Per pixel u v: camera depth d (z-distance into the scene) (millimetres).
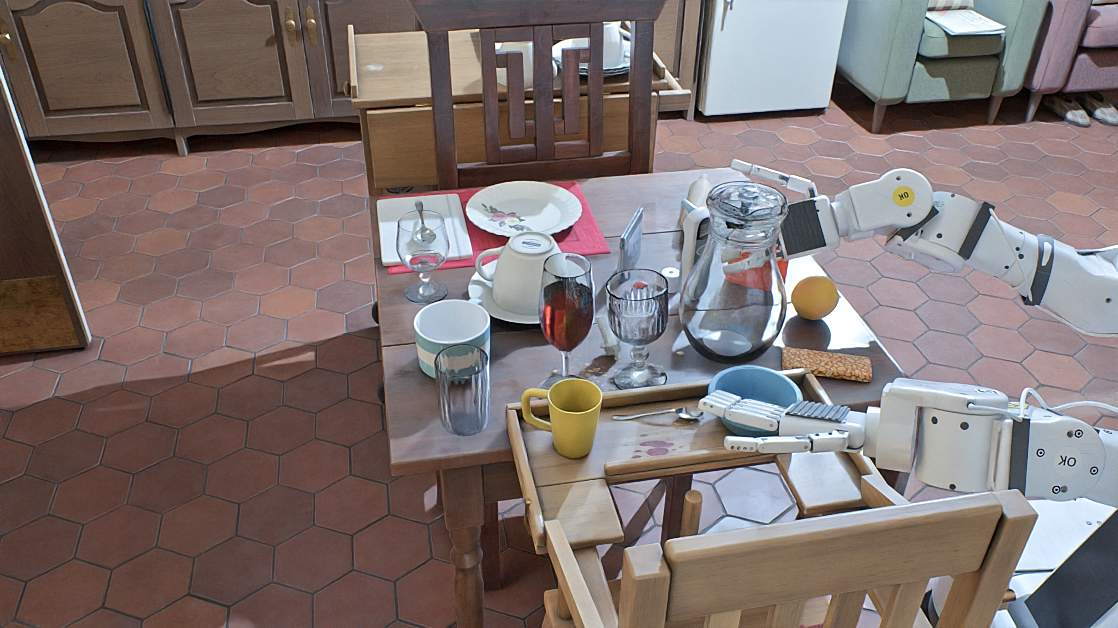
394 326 1366
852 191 1321
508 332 1359
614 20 1751
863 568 764
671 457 1107
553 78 1934
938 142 3719
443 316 1310
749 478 2176
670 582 726
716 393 1061
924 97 3676
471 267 1500
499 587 1898
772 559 733
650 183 1750
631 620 734
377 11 3336
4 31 3125
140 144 3593
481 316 1292
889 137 3756
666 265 1514
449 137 1781
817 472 1110
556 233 1587
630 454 1131
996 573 799
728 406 1028
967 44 3547
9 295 2398
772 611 787
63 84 3261
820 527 736
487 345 1266
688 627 1156
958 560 785
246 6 3238
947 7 3647
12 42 3149
